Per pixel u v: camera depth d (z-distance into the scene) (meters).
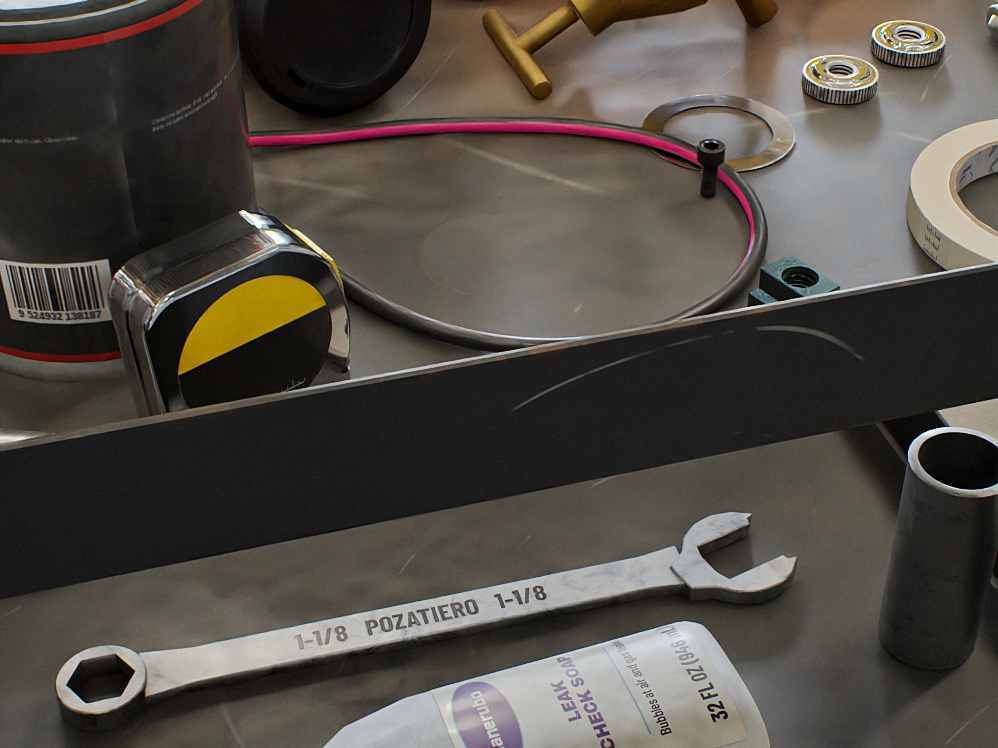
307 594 0.910
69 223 0.501
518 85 0.686
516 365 0.465
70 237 0.504
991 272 0.495
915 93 0.678
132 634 0.888
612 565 0.912
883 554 0.930
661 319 0.560
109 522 0.458
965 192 0.619
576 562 0.927
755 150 0.644
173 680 0.849
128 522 0.460
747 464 0.989
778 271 0.551
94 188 0.496
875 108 0.668
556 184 0.626
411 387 0.460
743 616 0.894
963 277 0.493
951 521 0.800
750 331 0.482
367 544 0.940
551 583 0.901
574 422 0.484
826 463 0.989
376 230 0.603
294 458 0.463
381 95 0.671
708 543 0.925
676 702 0.764
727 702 0.763
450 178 0.630
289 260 0.480
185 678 0.850
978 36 0.716
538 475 0.493
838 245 0.593
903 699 0.849
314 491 0.472
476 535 0.944
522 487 0.494
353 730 0.780
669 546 0.936
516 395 0.472
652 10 0.686
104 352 0.531
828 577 0.916
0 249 0.509
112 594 0.911
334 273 0.493
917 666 0.863
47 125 0.481
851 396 0.509
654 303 0.567
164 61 0.486
